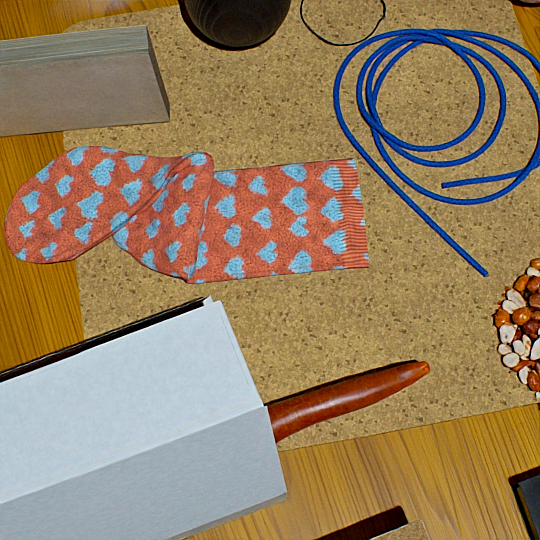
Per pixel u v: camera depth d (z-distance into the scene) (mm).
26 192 672
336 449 623
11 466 431
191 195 635
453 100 699
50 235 657
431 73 706
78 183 662
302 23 720
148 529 517
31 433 439
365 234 658
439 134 690
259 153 685
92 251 662
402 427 624
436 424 628
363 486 616
